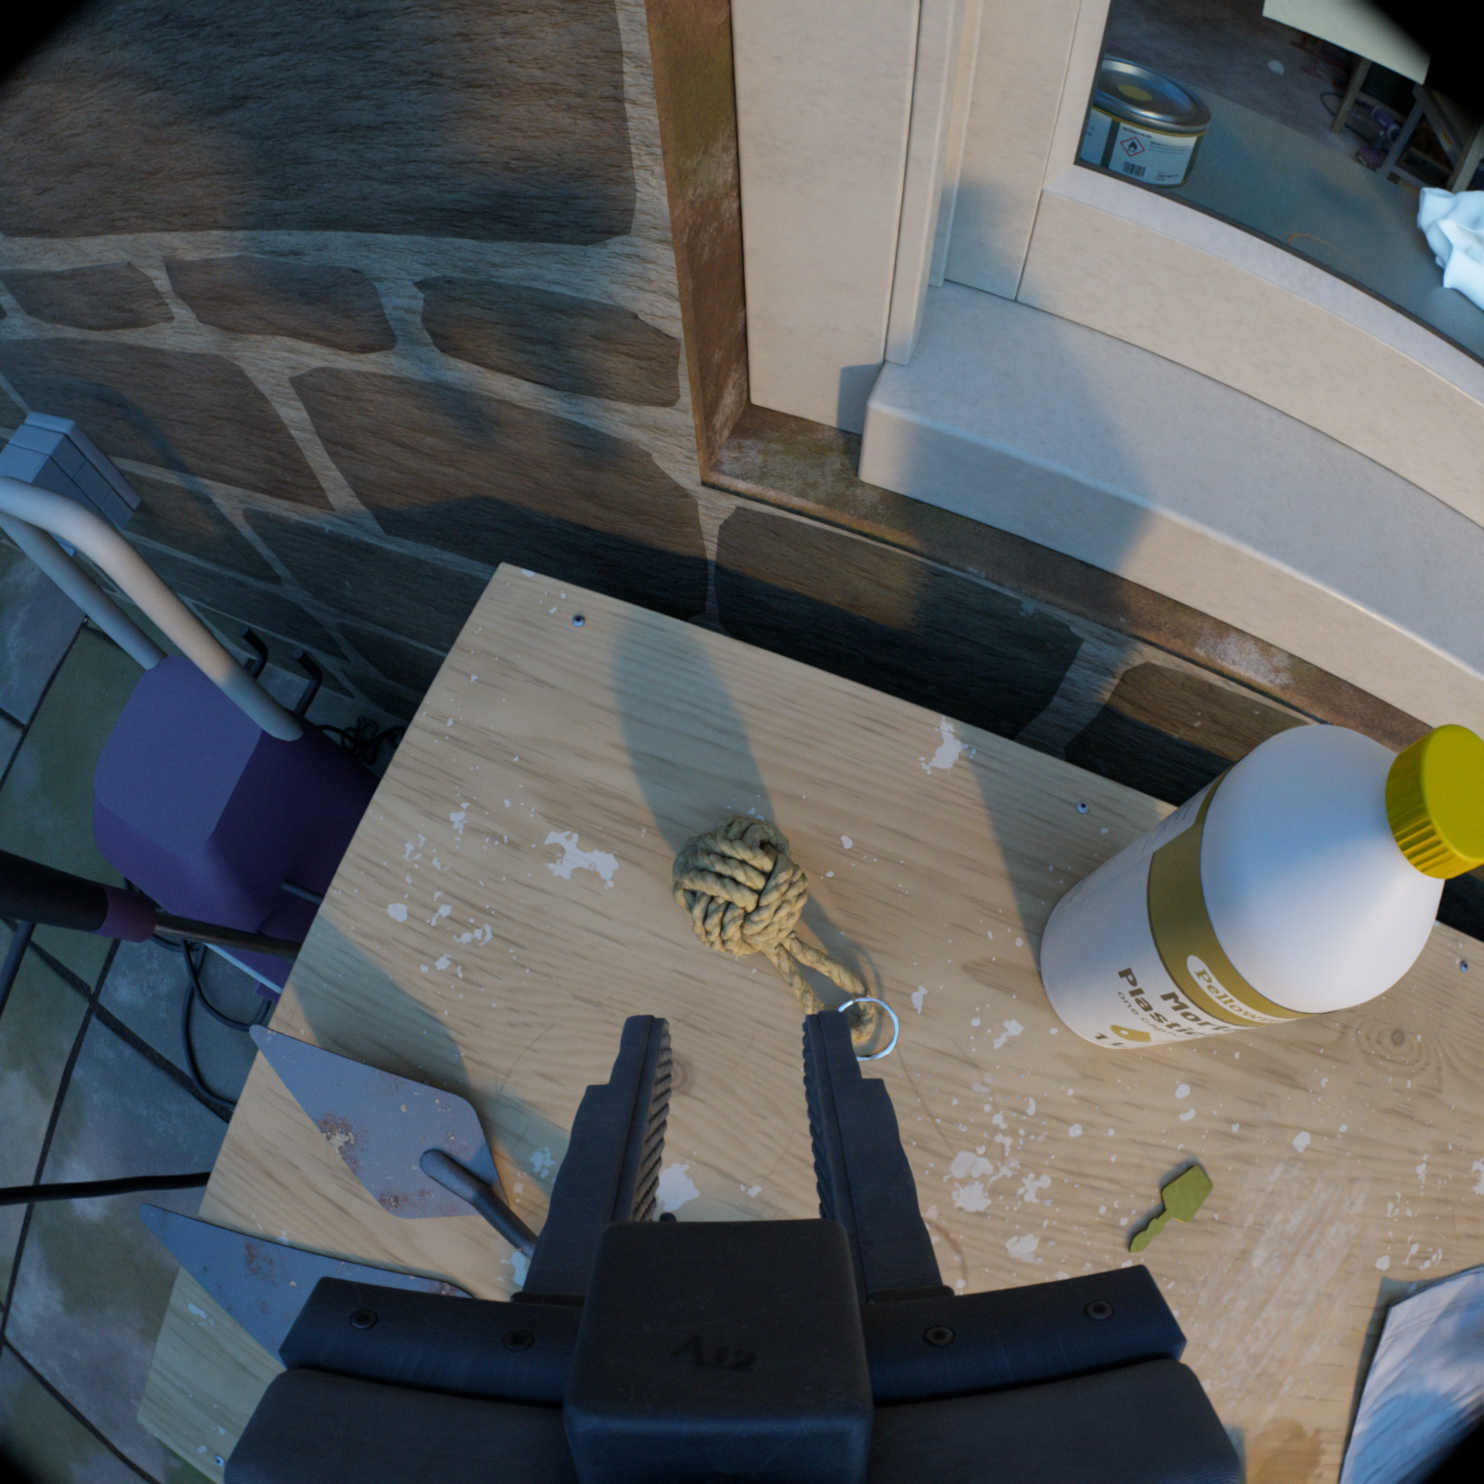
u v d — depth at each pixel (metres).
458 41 0.216
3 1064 1.090
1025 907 0.394
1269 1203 0.333
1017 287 0.387
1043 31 0.248
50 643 1.371
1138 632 0.397
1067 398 0.372
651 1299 0.087
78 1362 0.909
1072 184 0.320
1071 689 0.460
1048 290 0.379
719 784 0.422
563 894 0.407
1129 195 0.314
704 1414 0.070
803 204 0.314
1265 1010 0.219
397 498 0.567
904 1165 0.161
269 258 0.363
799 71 0.252
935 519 0.421
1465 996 0.356
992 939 0.390
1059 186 0.322
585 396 0.399
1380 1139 0.336
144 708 0.707
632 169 0.260
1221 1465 0.067
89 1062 1.095
